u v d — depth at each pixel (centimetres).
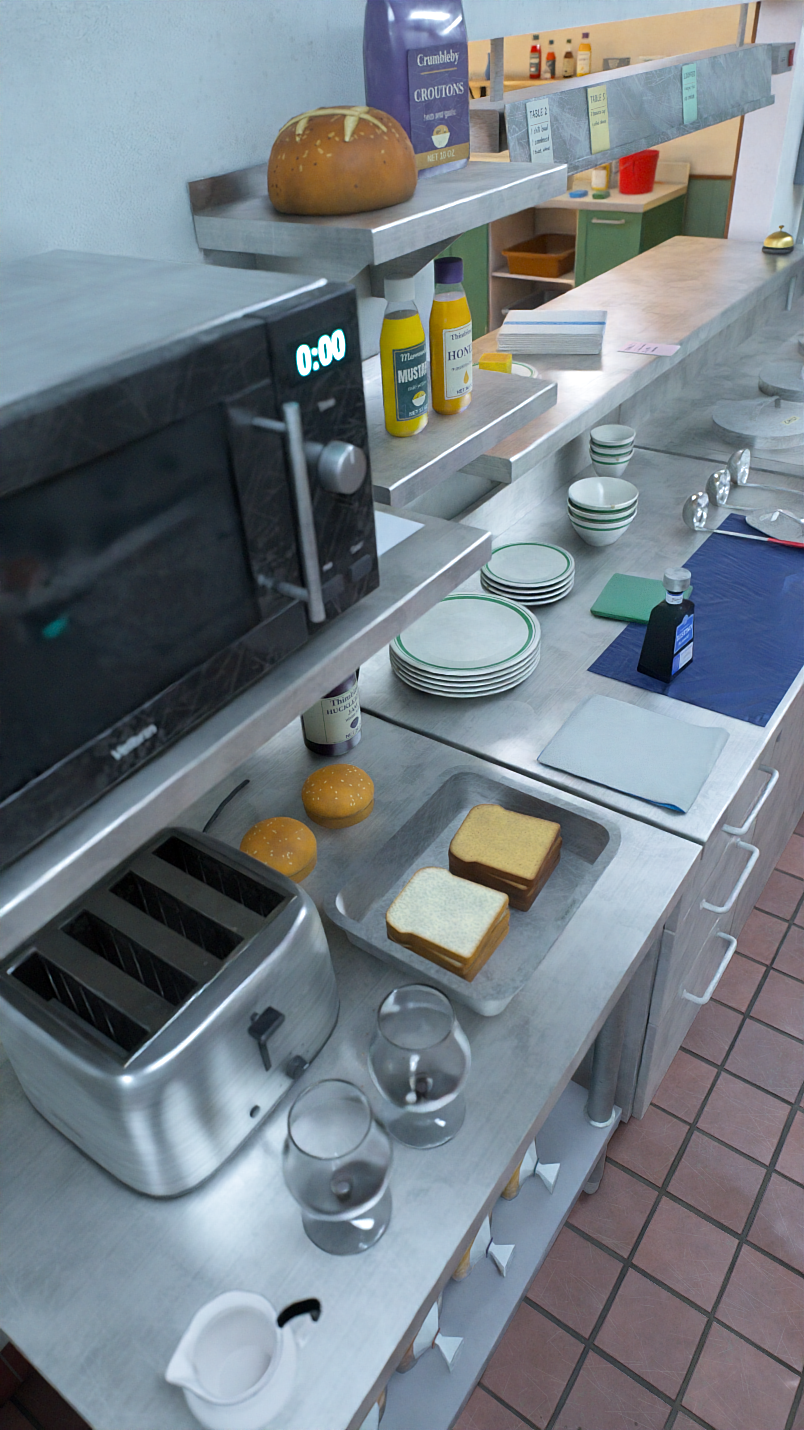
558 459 208.2
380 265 139.2
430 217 105.6
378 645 93.2
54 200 97.3
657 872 120.4
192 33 104.2
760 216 281.6
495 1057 100.9
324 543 83.9
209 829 131.7
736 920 191.8
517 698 151.6
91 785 70.1
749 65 223.7
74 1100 85.4
